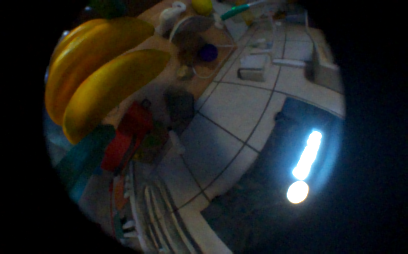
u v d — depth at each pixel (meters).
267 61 0.162
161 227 0.124
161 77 0.260
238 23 0.363
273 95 0.160
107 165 0.144
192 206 0.142
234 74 0.292
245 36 0.389
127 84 0.051
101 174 0.645
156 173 0.295
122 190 0.222
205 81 0.350
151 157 0.343
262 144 0.135
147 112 0.237
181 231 0.099
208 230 0.081
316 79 0.070
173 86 0.291
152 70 0.064
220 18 0.230
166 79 0.270
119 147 0.154
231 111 0.227
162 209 0.128
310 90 0.089
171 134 0.269
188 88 0.323
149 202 0.221
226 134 0.203
